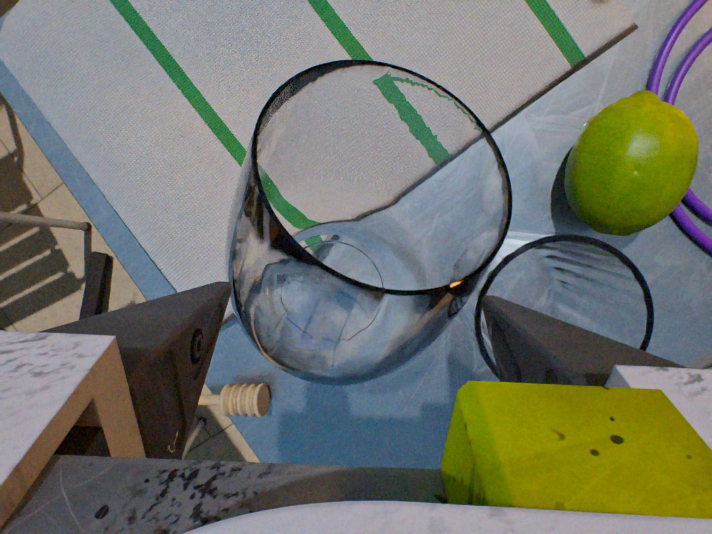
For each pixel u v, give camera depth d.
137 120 0.249
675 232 0.256
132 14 0.252
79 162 0.270
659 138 0.199
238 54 0.259
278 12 0.254
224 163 0.258
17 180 1.213
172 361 0.087
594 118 0.220
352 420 0.287
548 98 0.252
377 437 0.287
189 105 0.256
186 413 0.095
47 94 0.254
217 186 0.257
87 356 0.060
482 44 0.247
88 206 0.284
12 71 0.259
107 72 0.246
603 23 0.241
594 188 0.214
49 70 0.247
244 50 0.259
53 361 0.059
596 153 0.211
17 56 0.250
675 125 0.200
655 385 0.063
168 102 0.253
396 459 0.288
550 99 0.252
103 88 0.247
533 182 0.259
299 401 0.289
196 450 1.271
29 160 1.203
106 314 0.095
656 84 0.242
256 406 0.268
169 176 0.254
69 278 1.237
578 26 0.242
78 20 0.242
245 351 0.288
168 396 0.087
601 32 0.242
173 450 0.088
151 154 0.252
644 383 0.064
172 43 0.256
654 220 0.215
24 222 1.015
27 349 0.060
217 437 1.260
